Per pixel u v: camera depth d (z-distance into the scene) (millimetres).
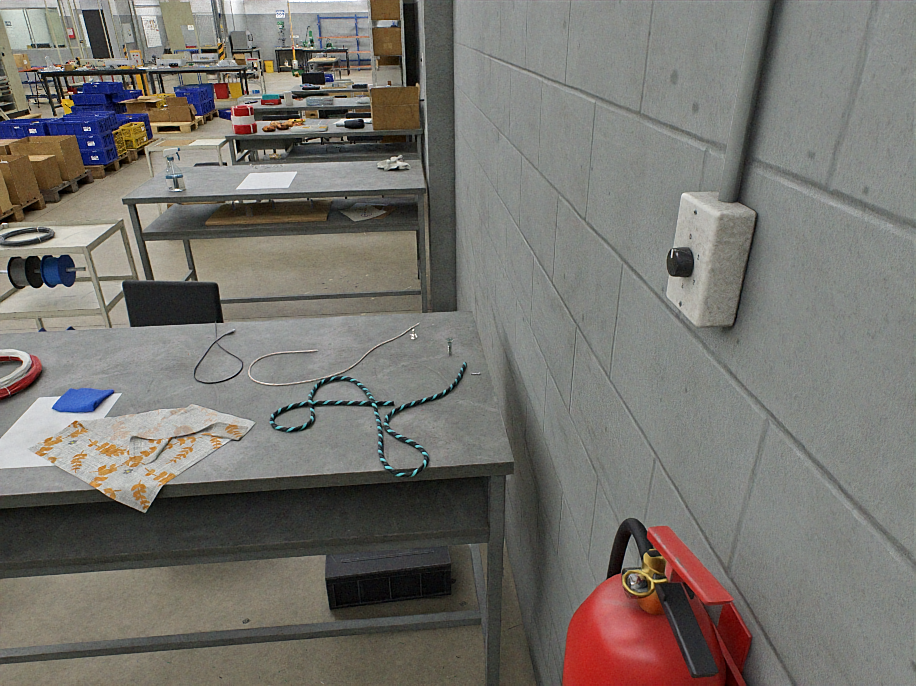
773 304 549
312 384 1684
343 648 1935
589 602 645
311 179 3818
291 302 4295
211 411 1564
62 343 1921
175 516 1530
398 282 4588
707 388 679
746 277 590
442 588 2086
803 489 520
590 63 1024
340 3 21976
